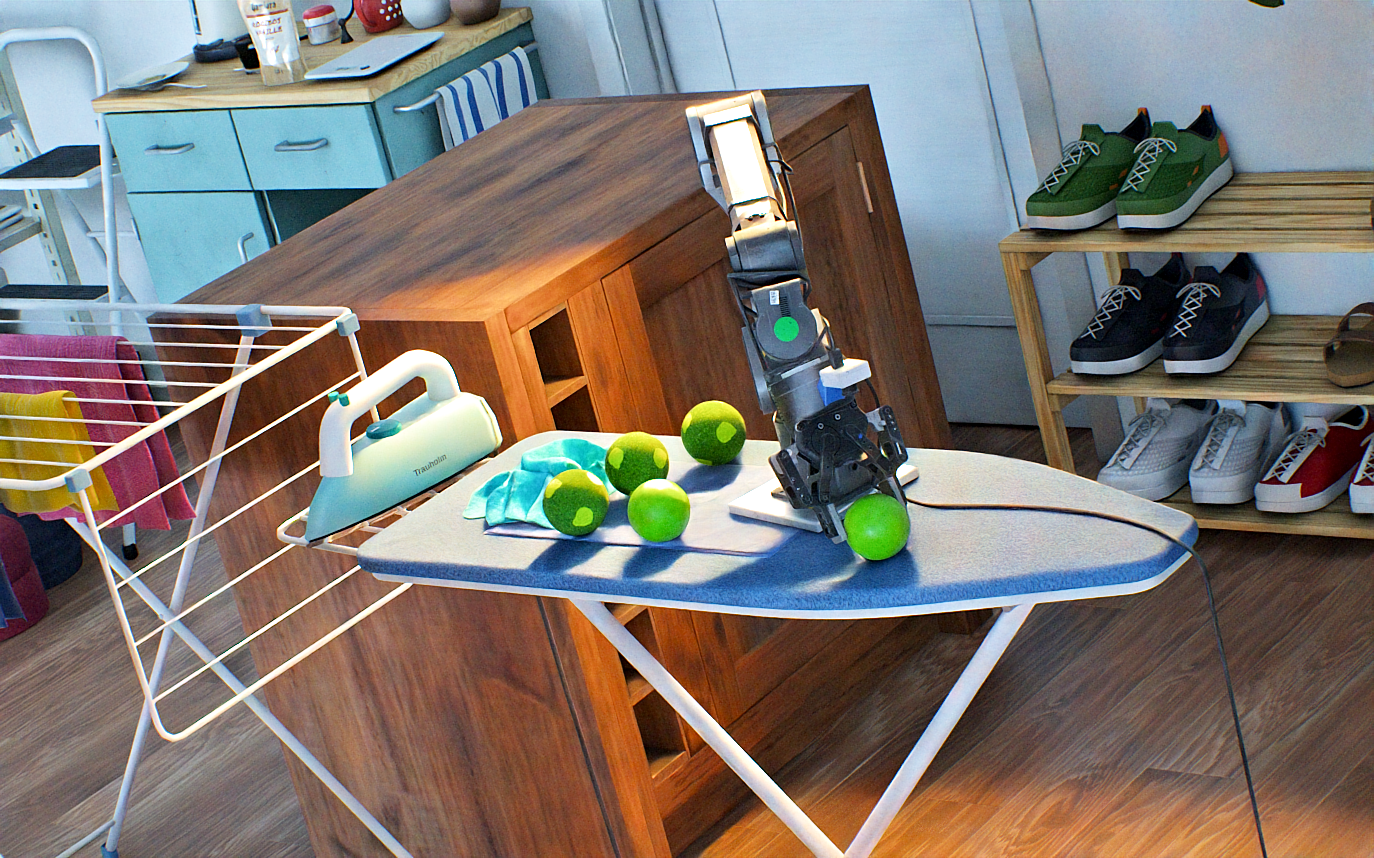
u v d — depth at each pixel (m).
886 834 4.600
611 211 4.609
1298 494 5.085
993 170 5.698
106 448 4.519
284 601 4.764
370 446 3.770
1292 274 5.275
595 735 4.478
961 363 5.922
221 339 4.608
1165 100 5.288
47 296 6.494
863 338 4.925
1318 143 5.145
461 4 5.998
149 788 5.373
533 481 3.605
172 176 6.182
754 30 5.901
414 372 3.813
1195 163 5.117
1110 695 4.830
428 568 3.558
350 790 4.853
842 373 3.177
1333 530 5.039
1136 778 4.572
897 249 4.971
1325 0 5.033
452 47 5.907
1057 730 4.767
